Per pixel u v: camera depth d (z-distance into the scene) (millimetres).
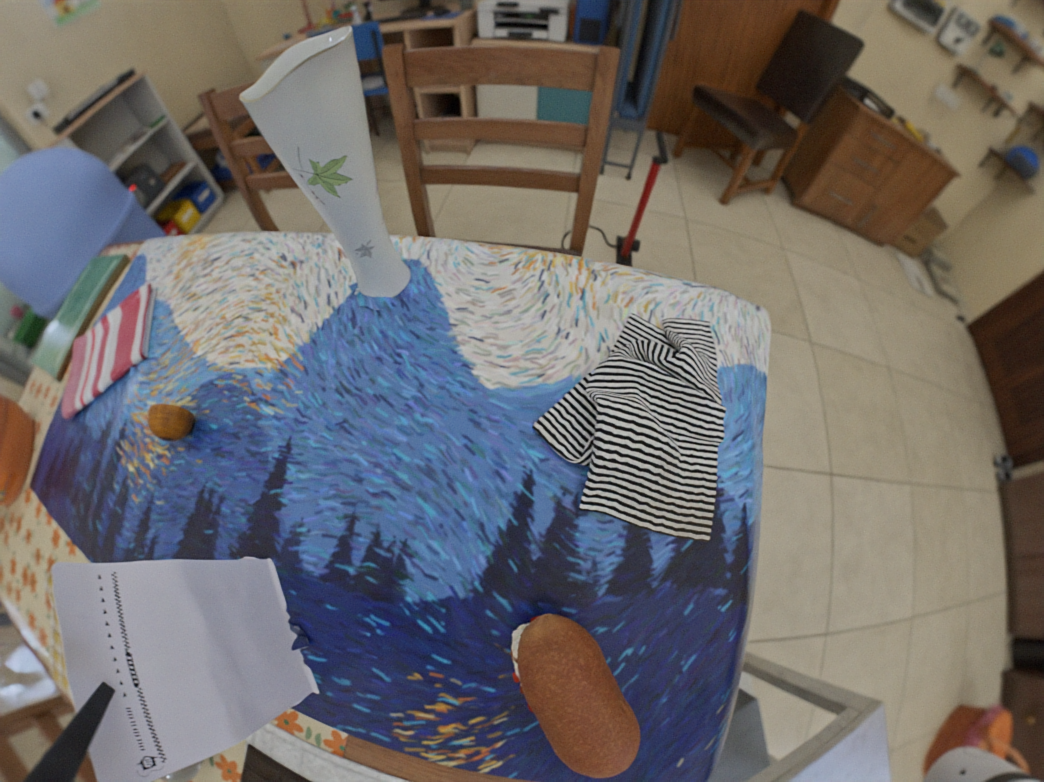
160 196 1242
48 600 200
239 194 1734
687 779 174
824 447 1034
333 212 262
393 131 1911
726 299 377
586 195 692
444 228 1472
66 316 393
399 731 207
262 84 175
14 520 237
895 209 1256
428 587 263
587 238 1438
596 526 283
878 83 942
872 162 1115
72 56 509
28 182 288
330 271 395
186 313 388
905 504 904
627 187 1609
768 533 926
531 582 265
